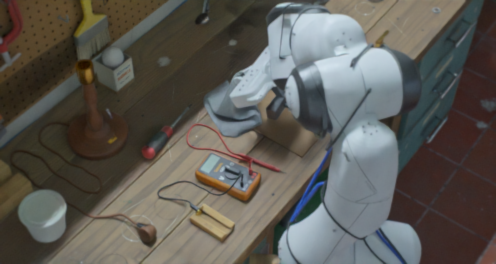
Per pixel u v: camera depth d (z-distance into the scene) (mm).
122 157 1850
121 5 1959
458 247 2719
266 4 2230
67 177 1808
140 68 2050
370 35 2151
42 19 1741
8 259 1660
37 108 1915
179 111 1951
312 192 1360
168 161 1846
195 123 1927
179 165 1838
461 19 2442
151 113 1945
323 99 1182
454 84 2820
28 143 1874
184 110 1940
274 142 1890
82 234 1706
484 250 2714
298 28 1393
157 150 1844
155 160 1848
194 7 2216
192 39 2127
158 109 1954
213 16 2192
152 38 2127
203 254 1678
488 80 3268
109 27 1961
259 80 1739
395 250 1350
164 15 2186
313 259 1345
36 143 1875
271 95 1988
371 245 1356
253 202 1771
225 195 1783
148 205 1761
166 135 1870
